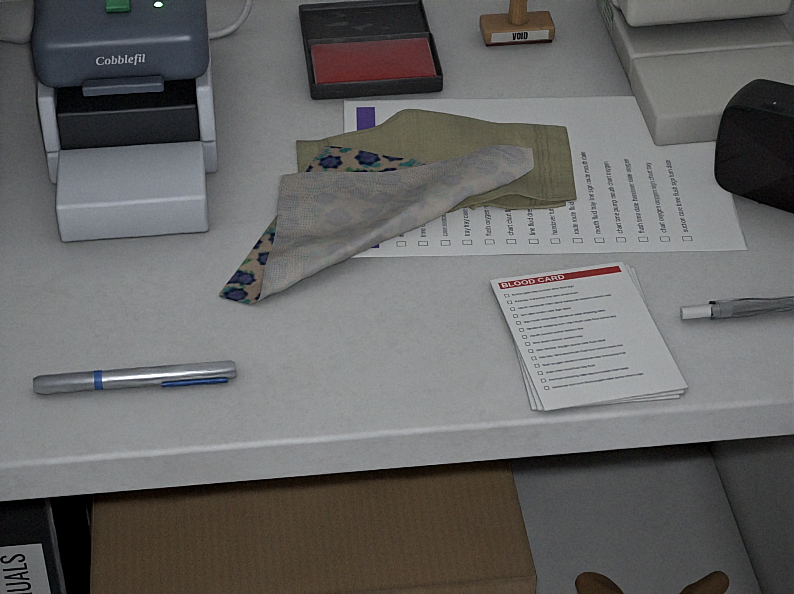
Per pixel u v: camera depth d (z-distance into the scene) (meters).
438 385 1.197
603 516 1.968
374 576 1.557
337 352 1.224
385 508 1.620
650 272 1.291
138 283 1.283
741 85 1.426
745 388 1.194
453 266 1.297
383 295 1.271
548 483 2.007
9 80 1.493
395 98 1.470
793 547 1.761
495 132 1.405
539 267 1.296
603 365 1.206
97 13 1.324
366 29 1.550
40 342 1.233
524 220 1.339
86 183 1.320
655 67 1.449
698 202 1.356
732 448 1.956
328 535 1.595
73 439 1.158
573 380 1.194
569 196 1.354
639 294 1.264
